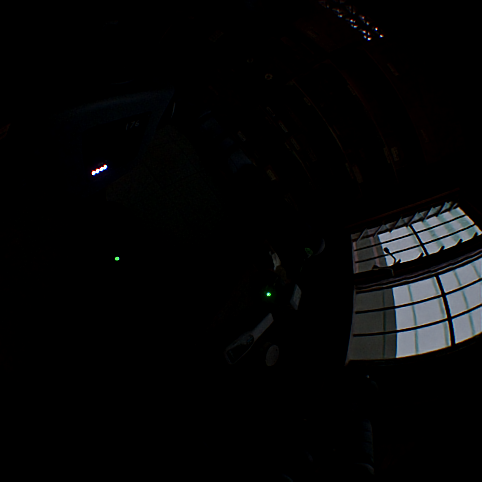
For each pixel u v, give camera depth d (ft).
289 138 3.500
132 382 1.528
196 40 1.765
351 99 2.216
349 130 3.317
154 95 0.432
